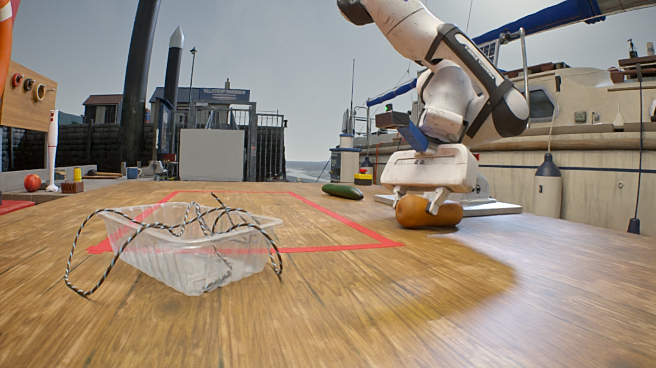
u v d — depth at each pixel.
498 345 0.166
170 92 7.477
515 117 0.503
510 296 0.240
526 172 1.484
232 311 0.213
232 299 0.233
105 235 0.370
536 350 0.153
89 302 0.183
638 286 0.211
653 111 1.041
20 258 0.224
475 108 0.571
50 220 0.405
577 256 0.340
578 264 0.307
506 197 1.642
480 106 0.557
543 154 1.372
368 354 0.168
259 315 0.211
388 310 0.228
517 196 1.561
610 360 0.120
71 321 0.151
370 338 0.186
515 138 1.545
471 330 0.190
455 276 0.300
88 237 0.348
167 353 0.148
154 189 0.991
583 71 1.648
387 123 0.497
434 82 0.593
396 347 0.175
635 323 0.149
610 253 0.336
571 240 0.430
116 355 0.133
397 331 0.195
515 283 0.270
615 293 0.209
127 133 4.099
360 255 0.375
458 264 0.339
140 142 4.279
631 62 1.287
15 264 0.206
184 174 4.090
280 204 0.784
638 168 0.889
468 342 0.175
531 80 1.918
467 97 0.579
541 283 0.263
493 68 0.522
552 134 1.320
